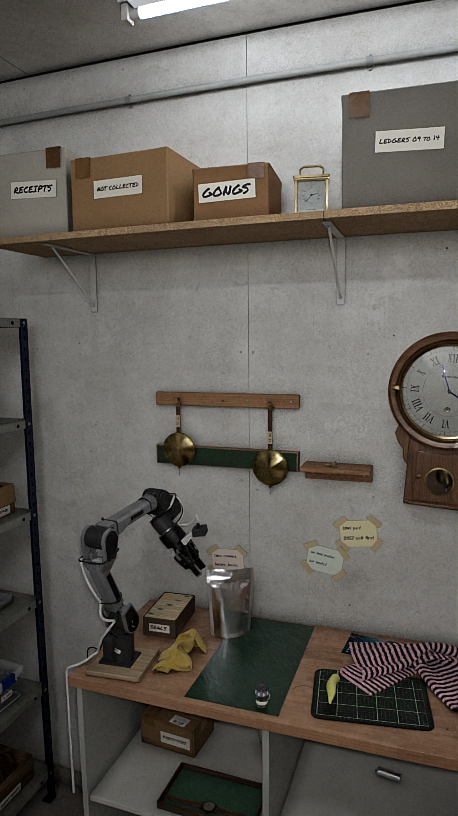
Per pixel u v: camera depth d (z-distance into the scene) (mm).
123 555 2109
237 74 1758
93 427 2085
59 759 2338
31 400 2163
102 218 1660
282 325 1807
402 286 1674
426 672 1567
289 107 1718
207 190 1569
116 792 1688
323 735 1365
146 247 1869
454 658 1595
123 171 1616
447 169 1349
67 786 2319
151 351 1970
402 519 1755
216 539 1974
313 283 1759
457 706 1433
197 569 1781
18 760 2199
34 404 2160
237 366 1873
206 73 1790
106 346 2027
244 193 1545
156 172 1581
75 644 2235
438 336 1555
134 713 1933
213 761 1813
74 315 2055
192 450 1922
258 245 1802
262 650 1728
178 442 1929
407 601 1780
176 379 1952
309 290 1766
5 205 1778
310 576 1877
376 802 1639
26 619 2303
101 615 1586
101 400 2060
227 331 1870
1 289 2148
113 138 1922
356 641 1773
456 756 1274
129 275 1964
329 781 1723
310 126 1705
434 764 1283
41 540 2228
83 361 2066
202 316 1893
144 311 1961
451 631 1746
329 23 1651
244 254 1820
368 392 1744
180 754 1846
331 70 1652
